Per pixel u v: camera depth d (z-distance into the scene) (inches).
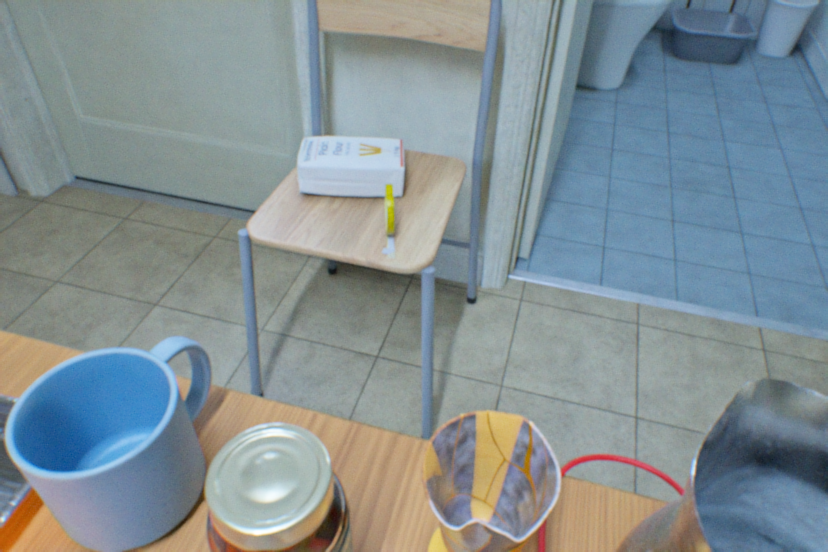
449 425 12.85
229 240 71.02
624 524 15.35
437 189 47.45
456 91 53.40
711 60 112.56
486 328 61.22
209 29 61.32
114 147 74.84
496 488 14.01
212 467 11.02
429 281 41.02
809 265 69.58
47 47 68.06
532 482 12.96
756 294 65.74
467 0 44.50
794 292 66.10
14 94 69.43
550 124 58.15
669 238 72.87
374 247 41.95
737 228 74.63
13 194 76.77
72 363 14.44
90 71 68.82
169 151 72.75
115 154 75.54
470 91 53.04
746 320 62.58
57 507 13.12
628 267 68.71
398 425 52.45
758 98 102.13
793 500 10.31
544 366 57.66
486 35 45.49
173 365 56.94
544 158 60.55
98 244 70.03
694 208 77.66
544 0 46.23
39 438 14.13
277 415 17.61
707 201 78.90
